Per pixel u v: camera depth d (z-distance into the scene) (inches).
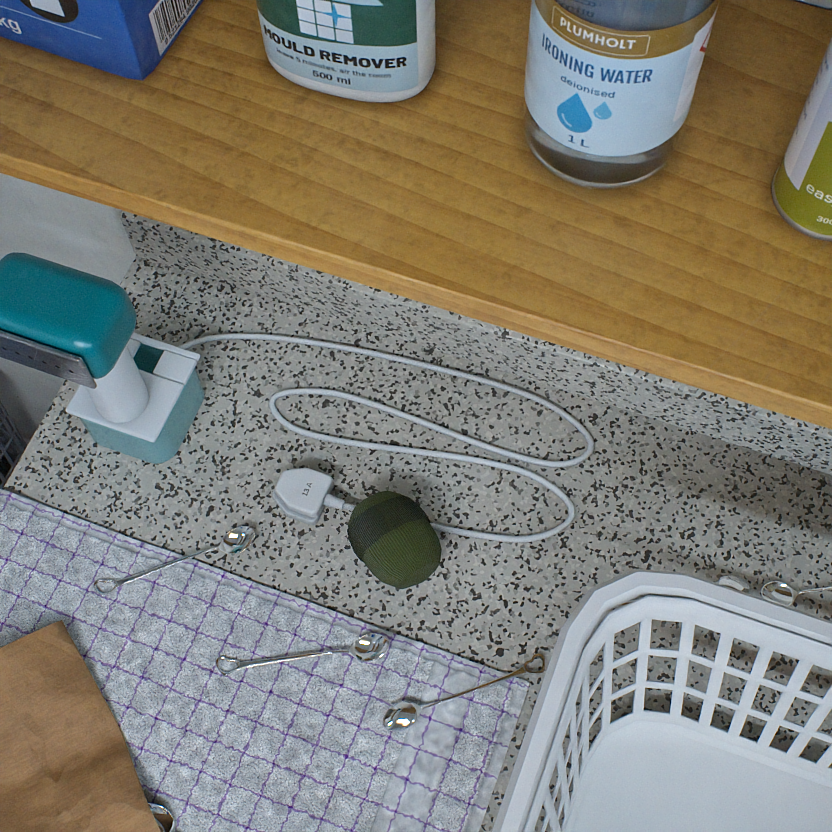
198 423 44.44
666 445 43.72
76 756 38.76
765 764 38.43
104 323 34.17
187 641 40.53
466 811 37.87
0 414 68.76
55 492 43.27
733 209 23.62
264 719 39.30
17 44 25.93
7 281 34.58
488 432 44.08
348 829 37.68
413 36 23.24
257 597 41.20
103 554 41.99
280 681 39.86
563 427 44.12
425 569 39.81
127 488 43.30
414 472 43.40
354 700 39.54
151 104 25.09
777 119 24.63
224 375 45.34
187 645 40.47
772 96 24.91
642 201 23.75
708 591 32.28
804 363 22.04
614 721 38.28
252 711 39.42
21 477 43.56
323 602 41.25
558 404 44.55
